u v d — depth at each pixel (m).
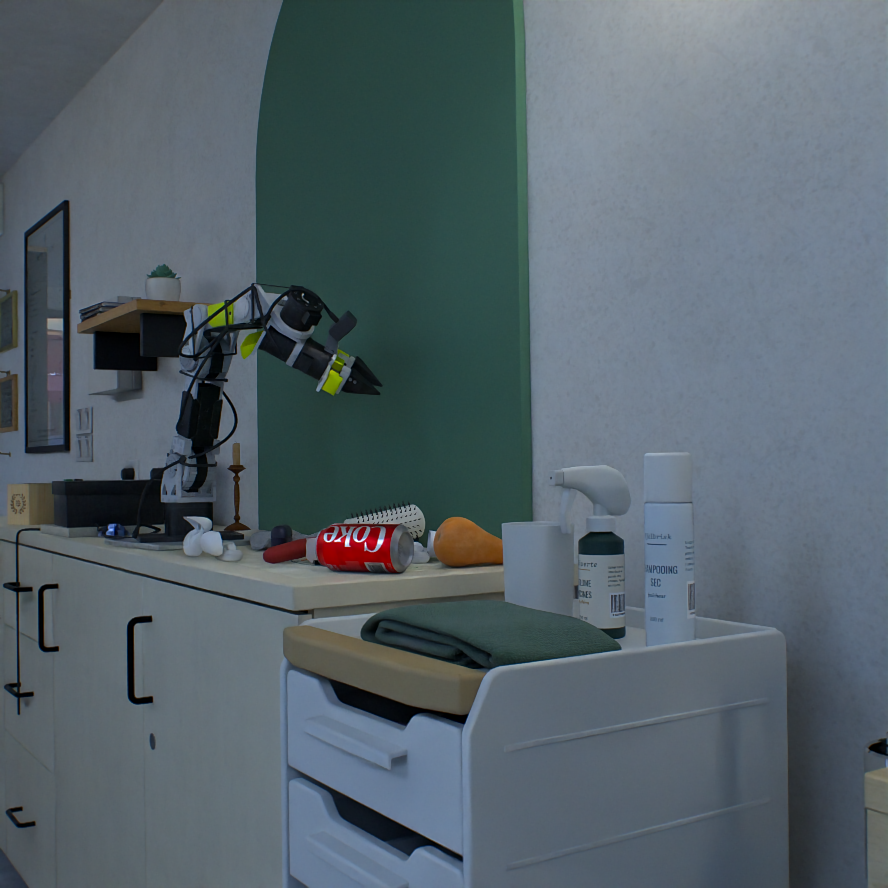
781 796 1.105
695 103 1.351
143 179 3.148
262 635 1.405
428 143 1.829
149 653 1.783
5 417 4.678
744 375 1.287
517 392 1.623
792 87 1.227
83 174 3.685
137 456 3.188
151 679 1.775
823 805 1.192
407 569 1.481
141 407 3.158
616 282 1.473
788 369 1.233
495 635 1.035
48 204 4.090
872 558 1.142
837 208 1.178
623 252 1.461
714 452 1.326
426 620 1.110
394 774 1.011
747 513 1.283
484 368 1.694
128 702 1.877
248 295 1.800
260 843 1.412
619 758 0.993
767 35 1.257
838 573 1.177
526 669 0.940
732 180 1.302
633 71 1.444
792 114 1.228
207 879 1.570
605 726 0.985
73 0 2.994
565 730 0.961
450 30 1.774
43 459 4.145
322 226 2.154
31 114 3.961
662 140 1.400
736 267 1.297
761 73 1.264
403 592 1.382
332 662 1.075
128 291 3.263
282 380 2.308
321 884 1.136
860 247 1.154
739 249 1.293
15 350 4.556
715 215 1.325
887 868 0.765
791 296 1.230
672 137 1.385
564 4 1.563
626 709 0.999
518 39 1.632
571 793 0.963
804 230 1.214
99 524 2.308
